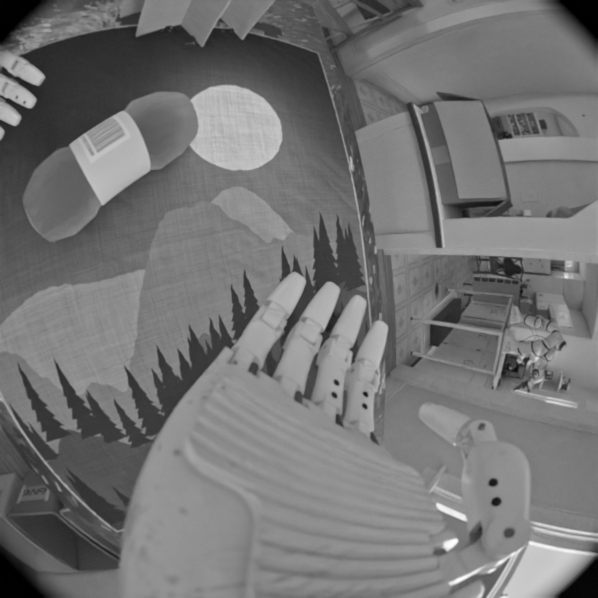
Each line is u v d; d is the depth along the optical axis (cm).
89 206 14.1
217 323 29.1
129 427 22.2
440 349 223.9
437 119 43.5
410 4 42.6
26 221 12.7
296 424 5.0
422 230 58.7
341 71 136.0
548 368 169.6
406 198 59.4
